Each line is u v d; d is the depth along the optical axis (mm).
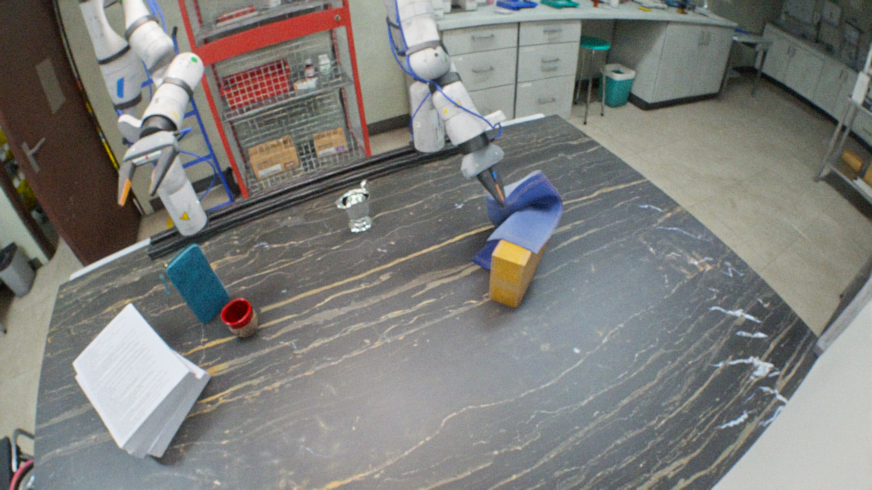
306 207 1087
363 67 2422
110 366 621
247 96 1879
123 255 990
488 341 771
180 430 630
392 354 758
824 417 313
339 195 1117
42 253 1973
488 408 673
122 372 614
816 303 1567
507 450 616
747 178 2373
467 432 643
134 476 548
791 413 493
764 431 568
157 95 549
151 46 562
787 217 2066
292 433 643
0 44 702
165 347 660
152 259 961
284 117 2391
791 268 1756
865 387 245
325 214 1061
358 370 734
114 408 557
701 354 709
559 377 706
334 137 2356
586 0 2467
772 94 3757
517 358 741
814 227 1991
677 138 2734
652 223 991
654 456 579
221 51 1533
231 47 1545
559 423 643
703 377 672
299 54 2159
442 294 857
